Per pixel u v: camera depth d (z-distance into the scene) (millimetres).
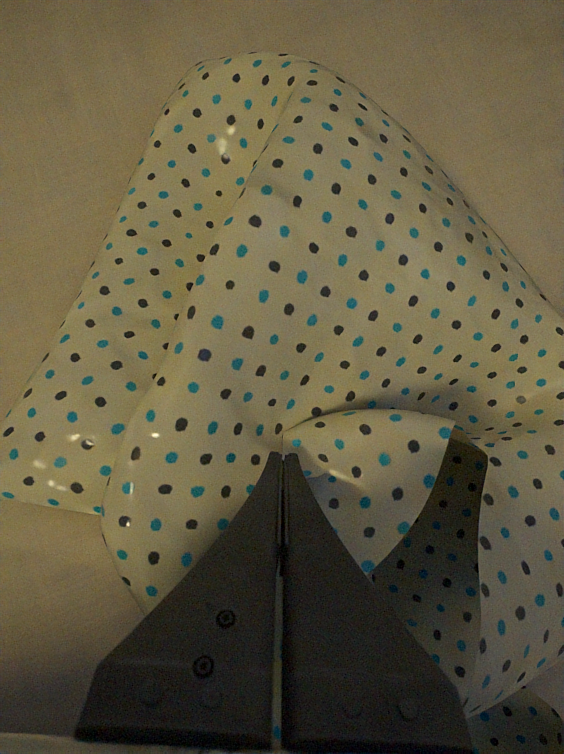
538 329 197
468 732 94
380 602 116
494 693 144
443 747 91
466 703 132
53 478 167
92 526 238
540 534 168
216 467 165
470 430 217
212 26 269
